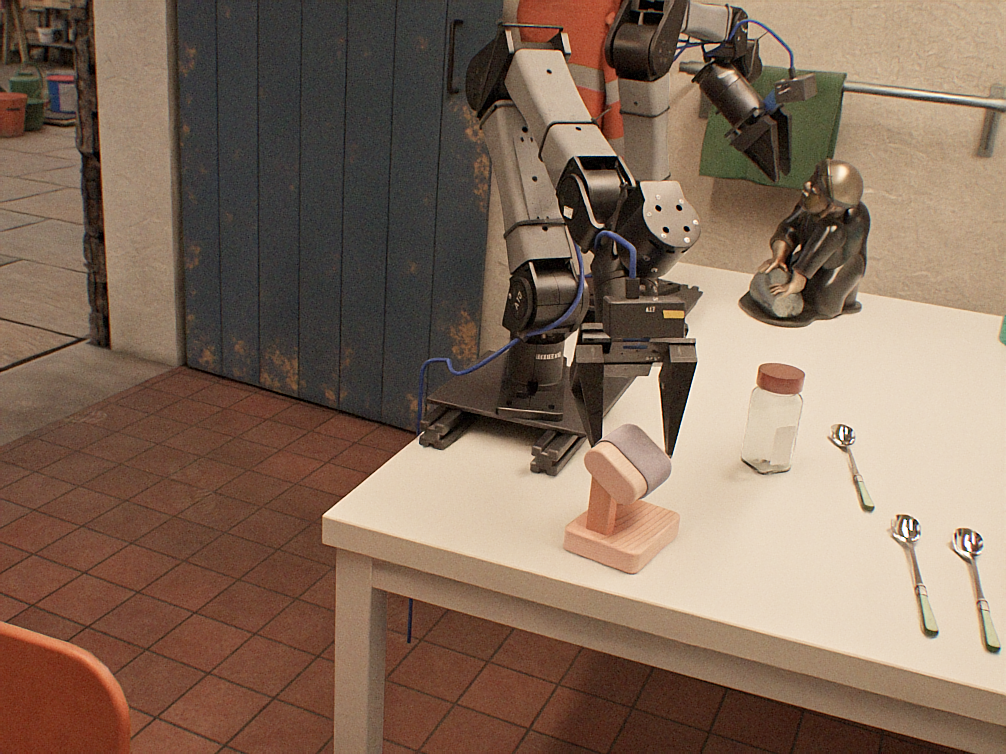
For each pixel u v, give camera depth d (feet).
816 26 8.156
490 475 3.684
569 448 3.841
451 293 9.684
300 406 10.815
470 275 9.537
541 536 3.314
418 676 6.877
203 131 10.475
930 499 3.751
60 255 15.280
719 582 3.133
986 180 8.004
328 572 7.958
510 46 3.804
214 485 9.101
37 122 24.868
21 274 14.333
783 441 3.796
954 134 7.997
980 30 7.708
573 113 3.709
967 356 5.309
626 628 3.103
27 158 21.789
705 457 3.950
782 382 3.702
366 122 9.574
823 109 7.775
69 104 27.351
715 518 3.507
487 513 3.428
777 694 2.991
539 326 3.924
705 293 6.022
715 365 4.905
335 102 9.665
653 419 4.254
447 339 9.850
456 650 7.170
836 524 3.525
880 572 3.249
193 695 6.524
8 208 17.705
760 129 5.401
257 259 10.626
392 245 9.830
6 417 10.042
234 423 10.313
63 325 12.559
